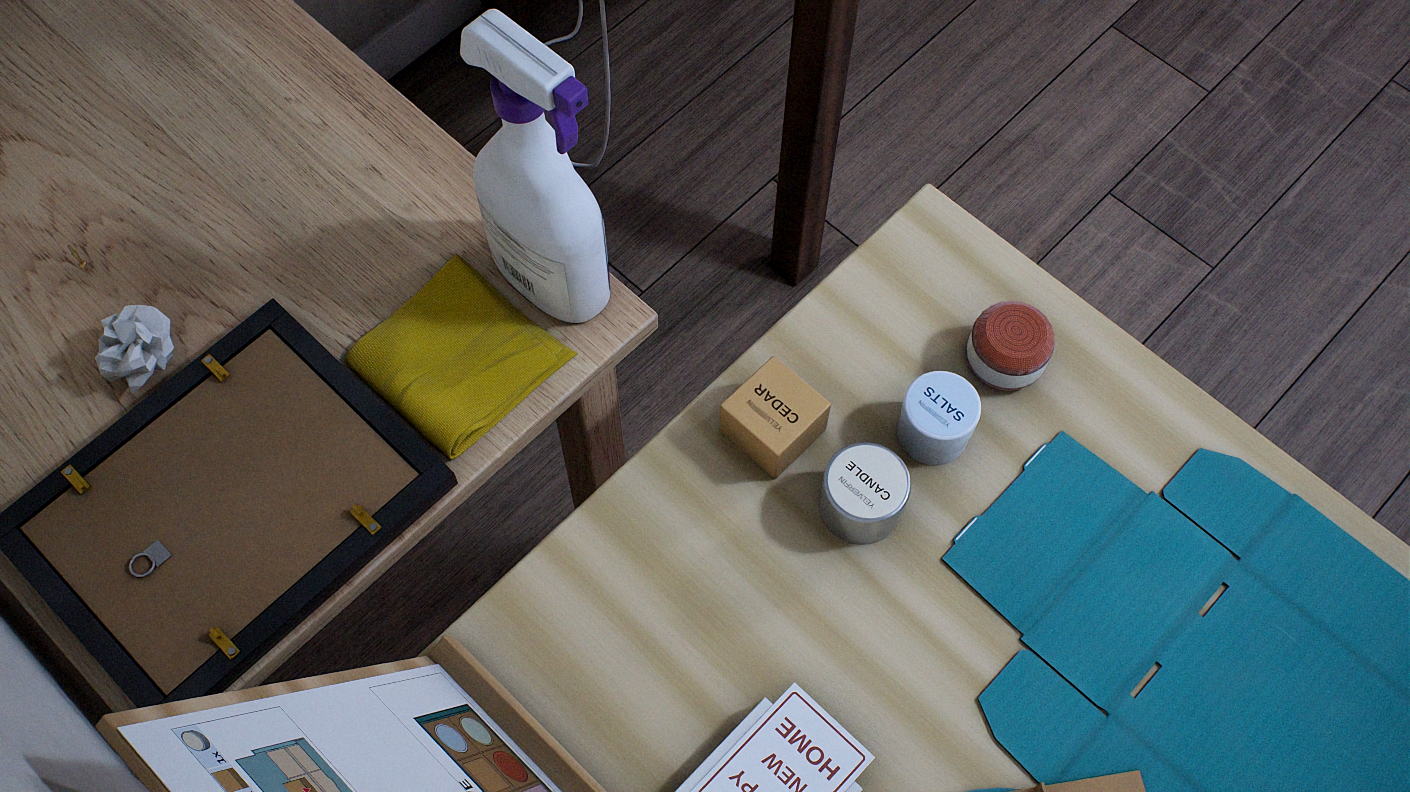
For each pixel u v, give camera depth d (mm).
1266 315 1913
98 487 966
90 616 924
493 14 828
